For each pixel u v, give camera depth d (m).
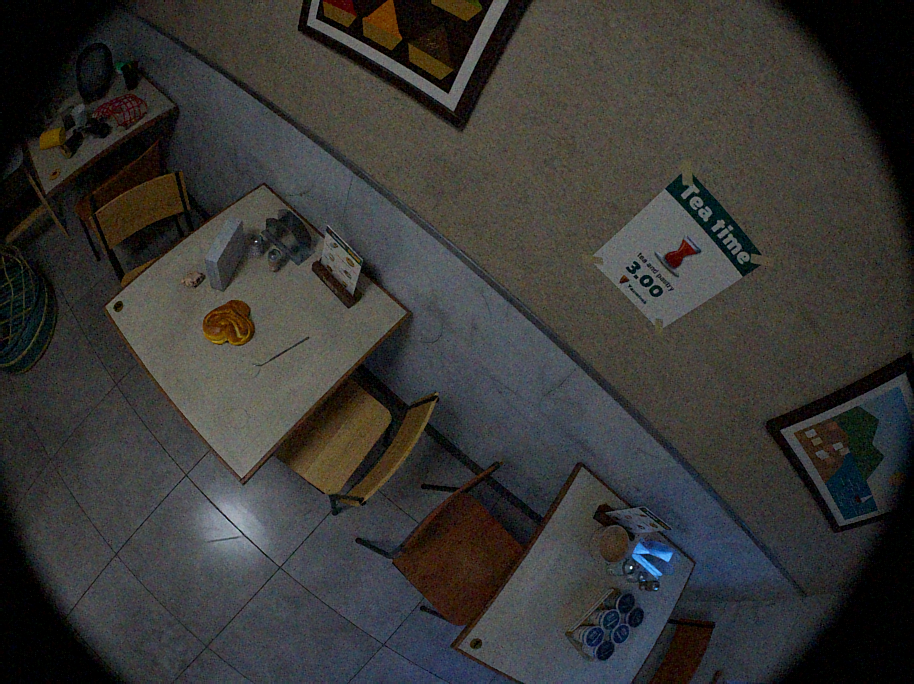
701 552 1.276
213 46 1.015
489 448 1.712
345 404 1.470
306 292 1.262
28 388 1.330
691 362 0.826
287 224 1.281
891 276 0.395
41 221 1.625
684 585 1.263
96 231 1.090
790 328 0.610
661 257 0.719
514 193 0.837
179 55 1.151
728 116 0.470
